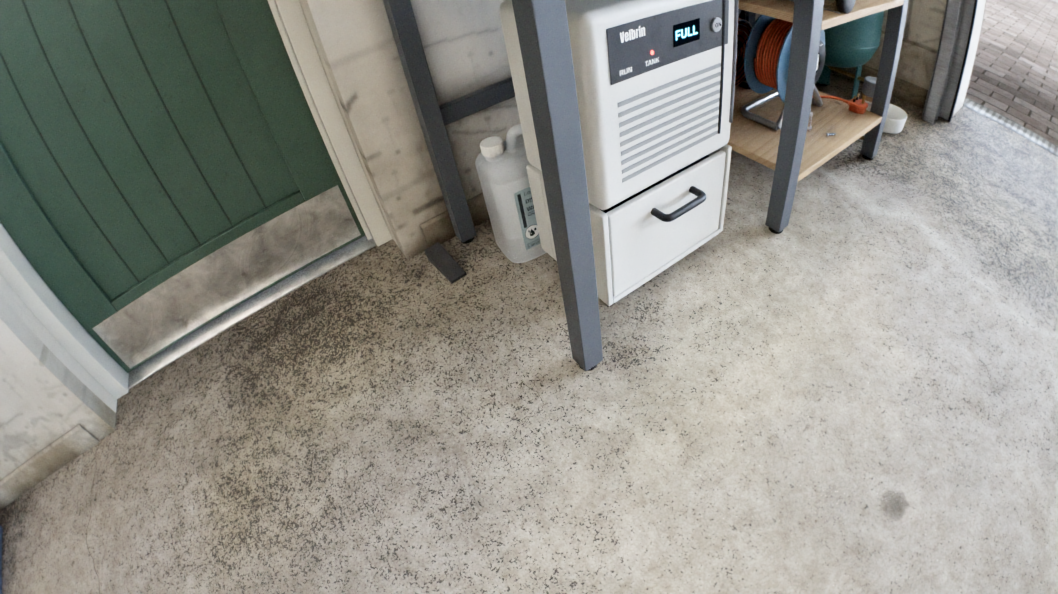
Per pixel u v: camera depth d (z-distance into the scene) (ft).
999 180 3.379
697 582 1.843
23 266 2.306
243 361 3.264
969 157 3.696
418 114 3.086
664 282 3.187
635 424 2.484
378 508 2.335
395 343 3.173
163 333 3.366
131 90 2.426
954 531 1.642
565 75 1.605
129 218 2.826
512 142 3.099
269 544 2.219
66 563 2.061
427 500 2.341
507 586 1.972
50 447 2.556
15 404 2.253
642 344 2.855
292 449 2.662
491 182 3.085
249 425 2.829
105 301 2.932
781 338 2.698
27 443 2.412
